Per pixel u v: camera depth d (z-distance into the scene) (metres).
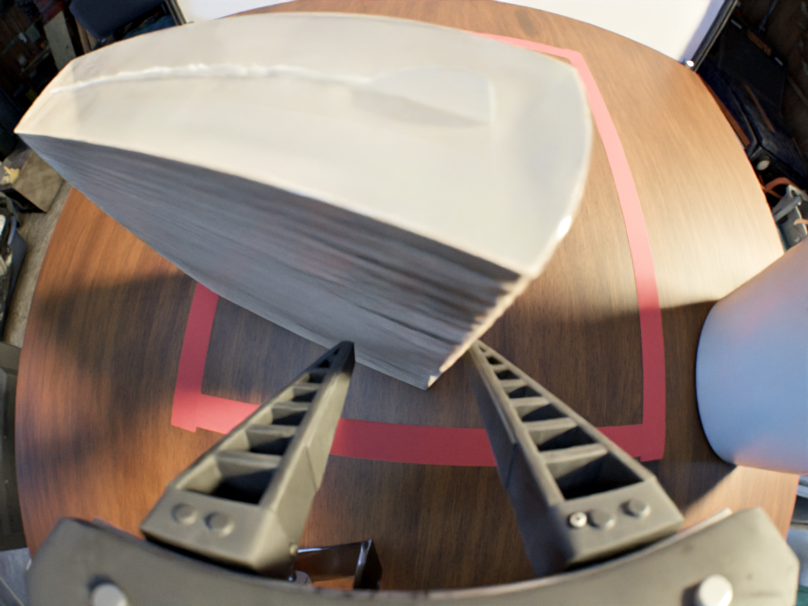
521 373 0.102
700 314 0.284
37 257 1.164
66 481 0.235
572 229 0.313
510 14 0.457
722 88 0.644
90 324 0.294
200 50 0.050
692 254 0.306
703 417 0.238
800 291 0.123
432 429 0.263
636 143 0.355
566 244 0.309
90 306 0.301
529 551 0.052
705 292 0.292
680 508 0.225
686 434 0.248
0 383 0.572
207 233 0.073
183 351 0.284
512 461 0.070
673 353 0.274
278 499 0.052
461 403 0.269
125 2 0.567
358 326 0.103
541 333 0.284
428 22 0.437
